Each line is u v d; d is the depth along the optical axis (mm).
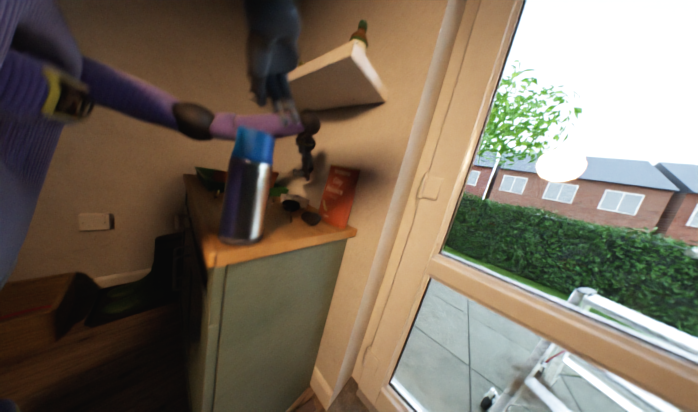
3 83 115
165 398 528
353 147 593
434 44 423
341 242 542
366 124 559
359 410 636
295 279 419
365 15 583
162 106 309
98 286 785
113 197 759
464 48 511
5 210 157
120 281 842
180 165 918
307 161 531
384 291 661
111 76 260
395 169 484
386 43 520
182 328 643
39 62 130
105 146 702
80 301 729
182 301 716
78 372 521
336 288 619
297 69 497
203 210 377
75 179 664
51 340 563
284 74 228
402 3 488
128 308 734
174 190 928
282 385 512
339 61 378
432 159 564
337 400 650
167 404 516
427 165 575
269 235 344
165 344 673
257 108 1143
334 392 620
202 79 885
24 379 471
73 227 691
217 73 925
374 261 528
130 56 684
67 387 484
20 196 185
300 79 500
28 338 521
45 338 549
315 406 615
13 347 501
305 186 777
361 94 501
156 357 623
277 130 418
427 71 433
